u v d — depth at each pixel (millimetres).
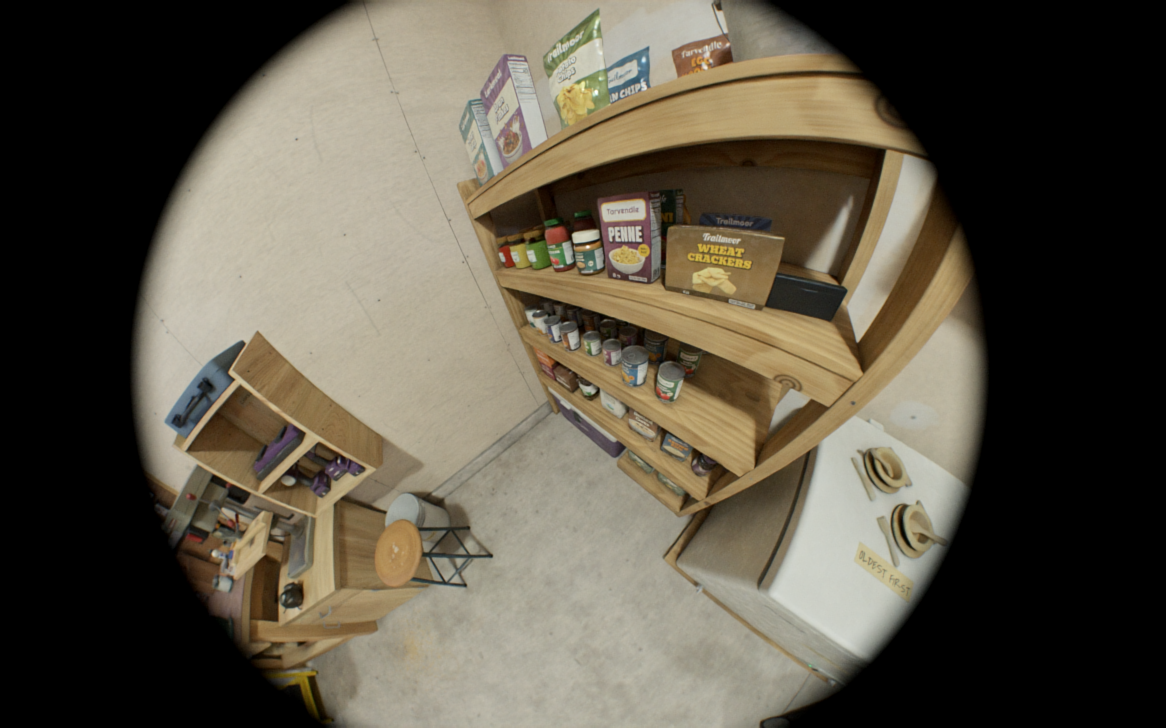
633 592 752
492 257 842
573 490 1248
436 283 807
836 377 169
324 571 455
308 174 312
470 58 357
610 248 417
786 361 226
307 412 499
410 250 675
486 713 345
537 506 1217
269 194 255
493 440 1487
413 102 377
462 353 1043
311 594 368
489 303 1018
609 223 375
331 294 545
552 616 734
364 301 642
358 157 388
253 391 312
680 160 407
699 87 104
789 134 84
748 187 348
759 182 319
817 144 158
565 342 834
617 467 1289
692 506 747
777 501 379
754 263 231
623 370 633
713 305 306
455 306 911
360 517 828
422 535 970
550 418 1718
